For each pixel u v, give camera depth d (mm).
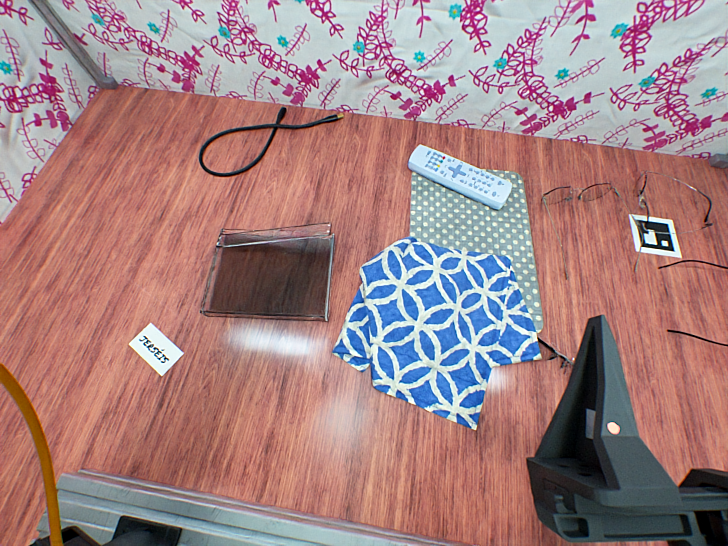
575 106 560
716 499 134
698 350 464
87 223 539
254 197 563
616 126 581
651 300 494
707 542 133
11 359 449
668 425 424
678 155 614
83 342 460
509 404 433
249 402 430
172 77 639
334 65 564
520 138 626
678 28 433
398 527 377
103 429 415
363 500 388
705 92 502
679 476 400
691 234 543
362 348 449
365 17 486
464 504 387
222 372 445
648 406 433
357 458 406
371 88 593
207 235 532
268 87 626
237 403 430
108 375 442
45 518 343
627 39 455
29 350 454
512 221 547
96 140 613
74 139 614
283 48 550
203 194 565
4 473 394
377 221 546
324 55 550
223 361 451
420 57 527
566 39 469
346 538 340
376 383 428
